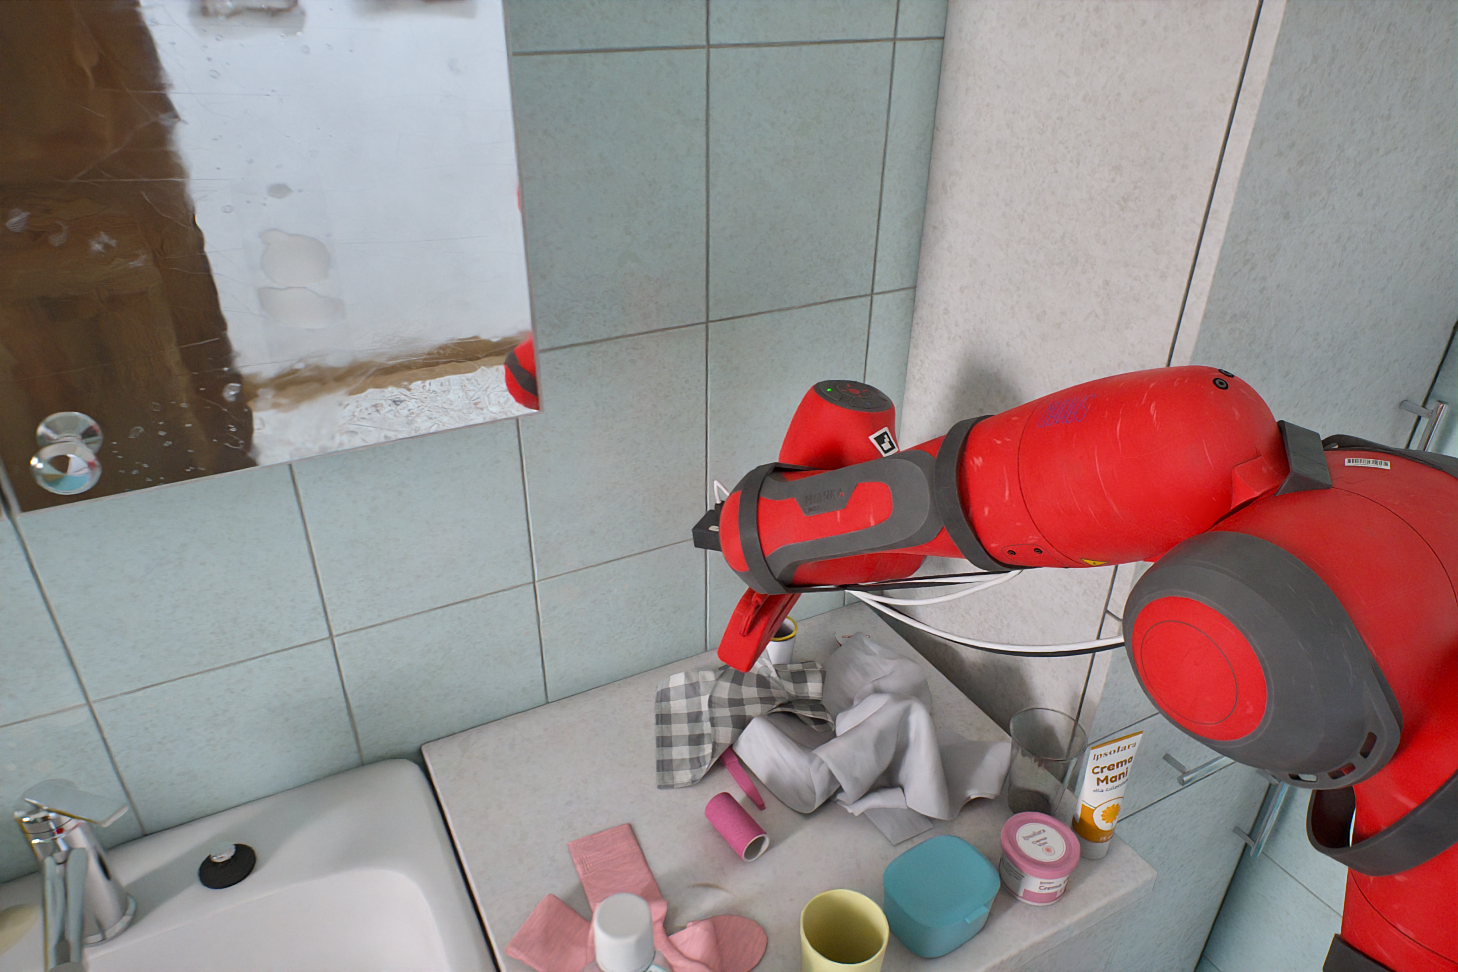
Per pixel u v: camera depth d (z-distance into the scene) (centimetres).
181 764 90.8
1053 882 84.9
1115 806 88.1
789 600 96.5
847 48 90.3
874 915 76.5
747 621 88.1
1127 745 86.8
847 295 103.2
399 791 97.0
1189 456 48.1
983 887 81.4
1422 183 82.9
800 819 94.6
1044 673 102.7
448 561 94.7
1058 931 84.8
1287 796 128.0
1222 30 69.8
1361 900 45.5
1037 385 94.0
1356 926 46.3
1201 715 42.6
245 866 88.2
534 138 80.5
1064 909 86.2
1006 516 58.0
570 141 82.0
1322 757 40.9
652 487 102.3
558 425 93.7
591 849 90.9
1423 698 40.8
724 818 91.0
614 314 91.2
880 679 107.3
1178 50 73.1
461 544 94.5
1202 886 133.8
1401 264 87.1
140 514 79.0
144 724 87.3
